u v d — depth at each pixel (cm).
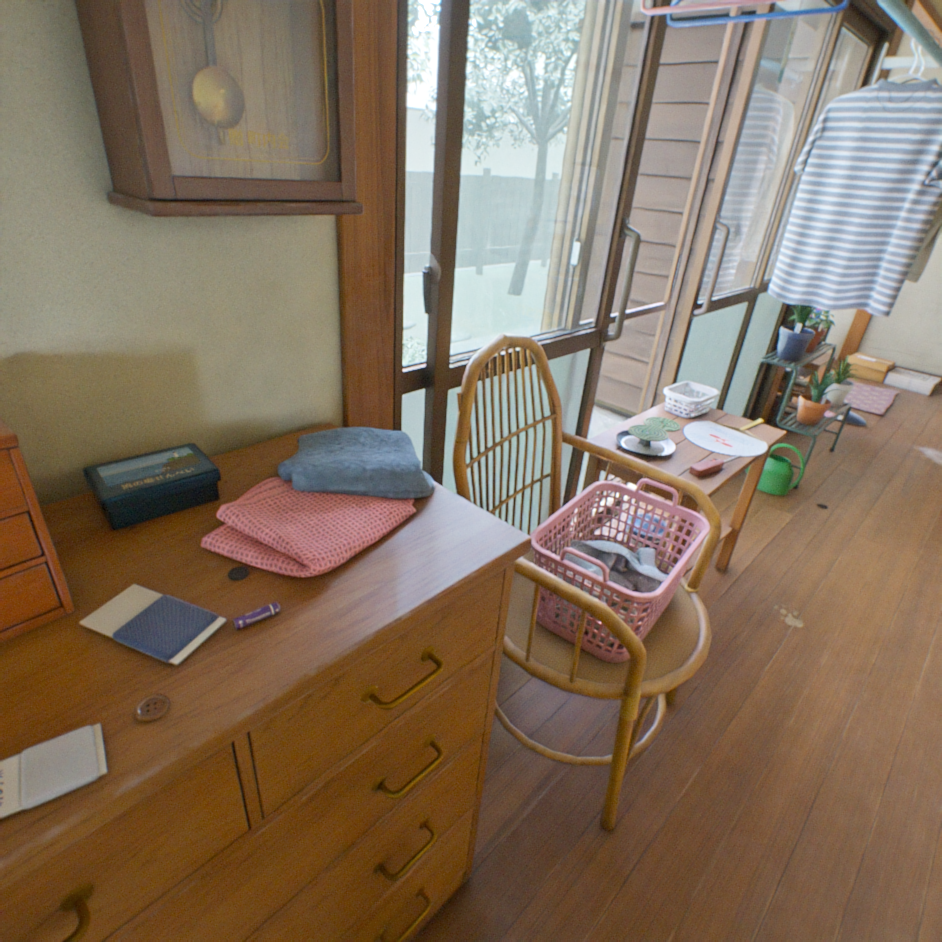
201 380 87.2
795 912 116.9
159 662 54.0
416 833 89.9
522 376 135.7
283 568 64.9
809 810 136.2
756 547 232.5
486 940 109.0
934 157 193.4
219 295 84.2
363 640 58.3
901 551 237.3
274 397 97.4
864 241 214.0
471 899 114.9
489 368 124.5
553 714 155.4
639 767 142.9
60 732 47.1
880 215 208.6
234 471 86.2
